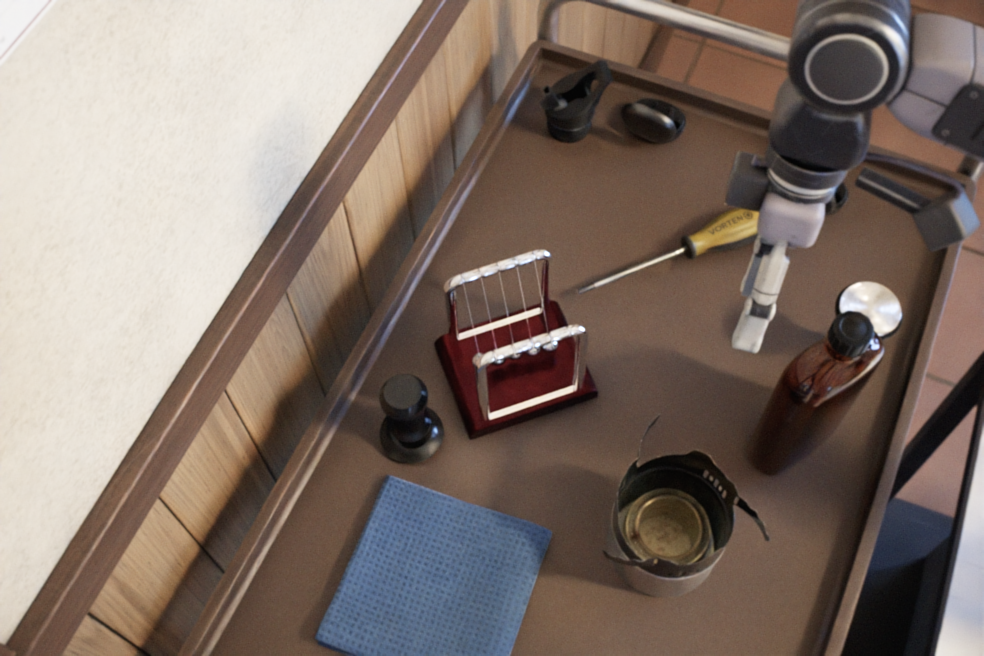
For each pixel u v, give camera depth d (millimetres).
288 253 883
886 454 935
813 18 507
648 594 905
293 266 902
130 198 679
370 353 1037
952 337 1911
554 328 1021
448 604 907
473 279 924
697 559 874
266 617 923
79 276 658
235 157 785
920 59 502
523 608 899
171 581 951
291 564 945
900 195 565
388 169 1080
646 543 929
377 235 1120
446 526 941
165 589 945
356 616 906
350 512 965
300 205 890
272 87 797
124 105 637
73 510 750
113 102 625
